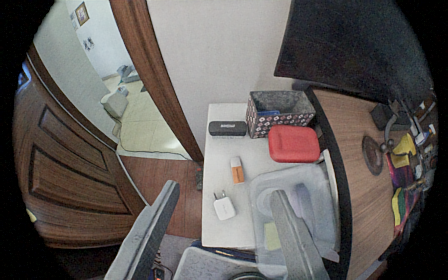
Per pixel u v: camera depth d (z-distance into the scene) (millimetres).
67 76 388
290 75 238
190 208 759
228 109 387
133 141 1028
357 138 225
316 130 587
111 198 439
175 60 287
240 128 306
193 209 756
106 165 639
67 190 185
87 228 167
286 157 233
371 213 120
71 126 419
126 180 763
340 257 111
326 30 133
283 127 269
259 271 346
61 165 219
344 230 143
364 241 89
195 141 662
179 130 556
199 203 779
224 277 335
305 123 295
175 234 652
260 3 168
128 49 231
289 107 351
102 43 1115
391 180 141
